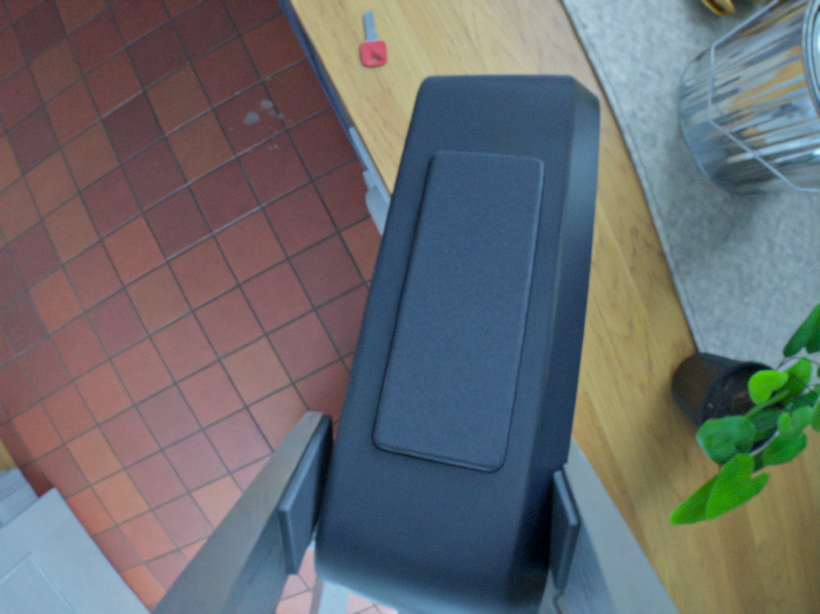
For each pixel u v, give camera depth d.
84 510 1.334
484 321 0.086
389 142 0.390
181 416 1.315
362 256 1.290
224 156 1.233
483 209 0.093
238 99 1.216
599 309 0.419
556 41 0.387
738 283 0.420
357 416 0.088
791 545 0.473
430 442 0.082
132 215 1.236
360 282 1.299
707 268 0.416
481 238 0.091
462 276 0.090
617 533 0.065
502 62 0.387
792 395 0.313
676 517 0.334
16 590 0.993
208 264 1.267
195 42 1.186
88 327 1.266
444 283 0.090
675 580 0.465
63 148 1.196
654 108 0.395
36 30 1.140
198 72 1.198
